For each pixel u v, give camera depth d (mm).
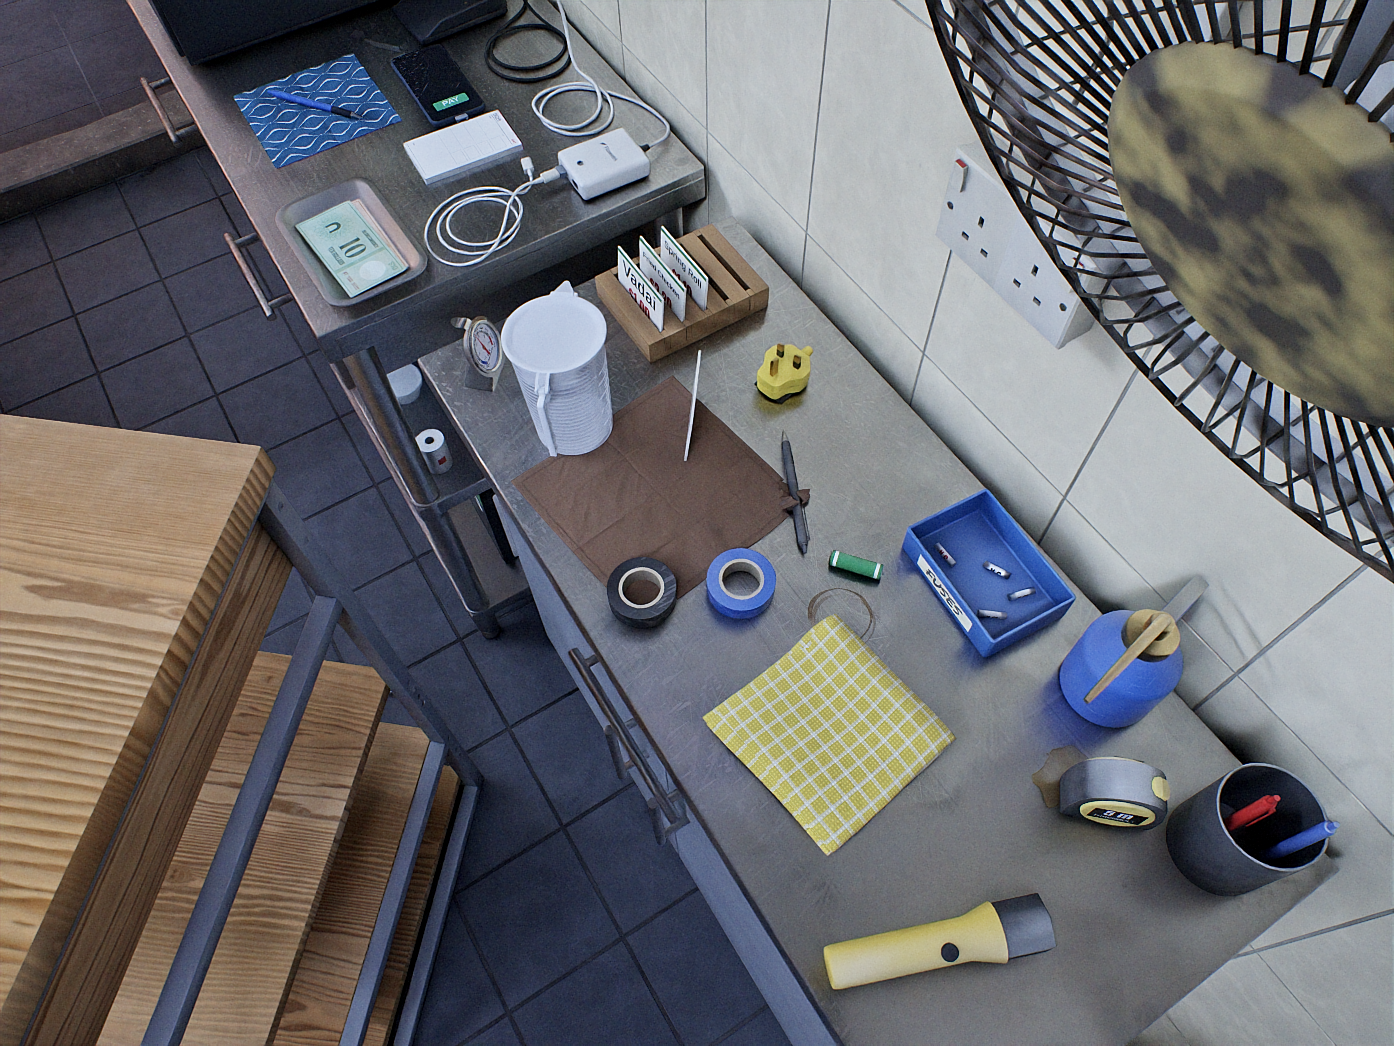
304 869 1145
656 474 966
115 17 2816
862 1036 715
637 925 1554
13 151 2421
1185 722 830
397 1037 1456
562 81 1266
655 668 864
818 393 1015
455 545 1515
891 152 866
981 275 781
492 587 1727
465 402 1017
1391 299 212
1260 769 722
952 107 771
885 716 824
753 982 1508
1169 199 260
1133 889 763
